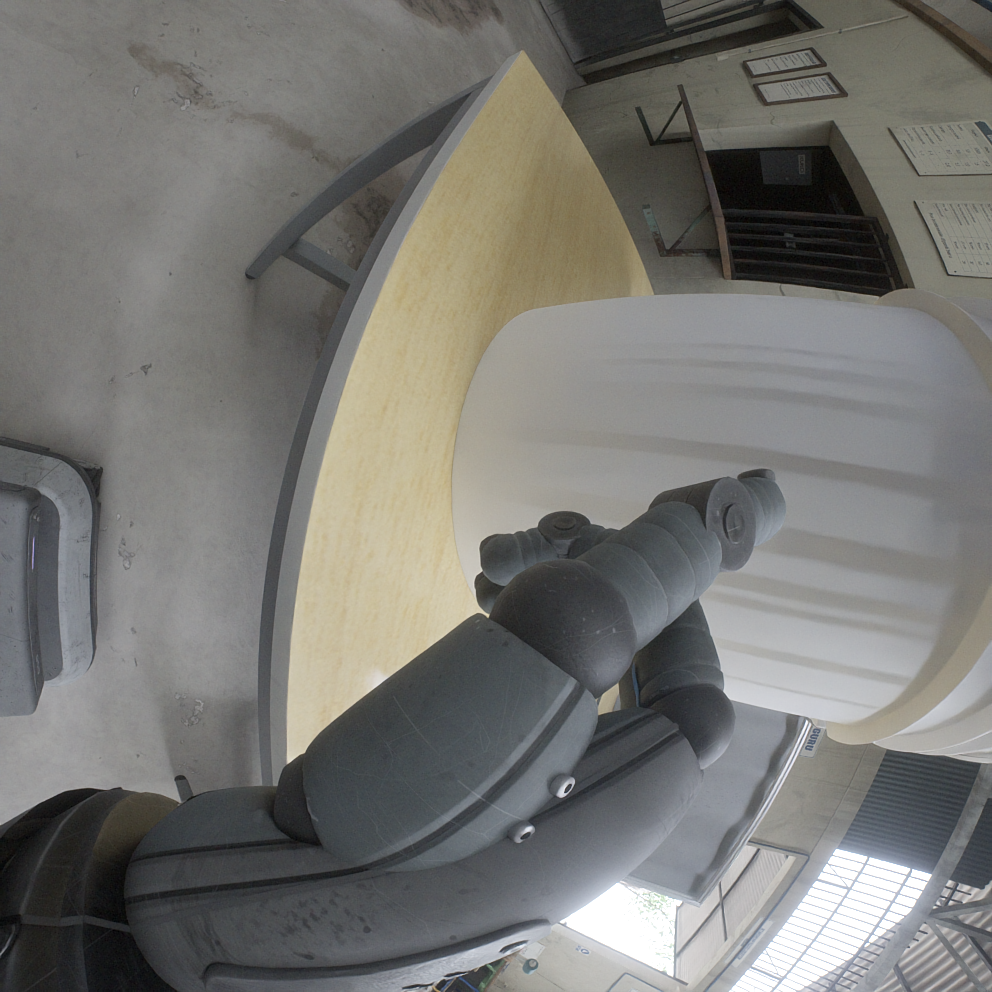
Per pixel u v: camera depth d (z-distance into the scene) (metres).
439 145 0.198
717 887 3.168
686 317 0.147
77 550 0.320
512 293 0.227
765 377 0.112
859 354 0.086
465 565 0.220
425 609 0.203
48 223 0.232
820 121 0.628
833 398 0.091
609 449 0.150
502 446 0.184
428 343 0.177
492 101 0.168
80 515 0.326
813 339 0.102
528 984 2.684
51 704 0.318
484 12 0.867
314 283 0.819
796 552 0.100
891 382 0.074
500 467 0.185
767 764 0.540
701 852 0.532
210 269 0.573
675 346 0.141
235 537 0.769
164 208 0.415
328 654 0.151
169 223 0.441
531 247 0.238
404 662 0.193
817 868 1.598
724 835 0.525
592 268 0.334
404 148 0.314
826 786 2.001
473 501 0.198
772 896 1.735
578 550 0.076
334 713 0.155
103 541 0.473
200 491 0.681
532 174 0.225
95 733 0.390
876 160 0.503
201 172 0.443
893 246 0.539
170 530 0.620
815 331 0.103
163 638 0.595
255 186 0.572
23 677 0.152
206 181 0.464
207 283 0.579
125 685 0.486
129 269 0.408
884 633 0.073
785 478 0.103
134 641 0.526
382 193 0.892
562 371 0.172
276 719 0.138
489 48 0.996
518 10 1.057
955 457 0.054
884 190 0.506
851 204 1.473
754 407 0.113
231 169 0.499
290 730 0.133
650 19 1.126
